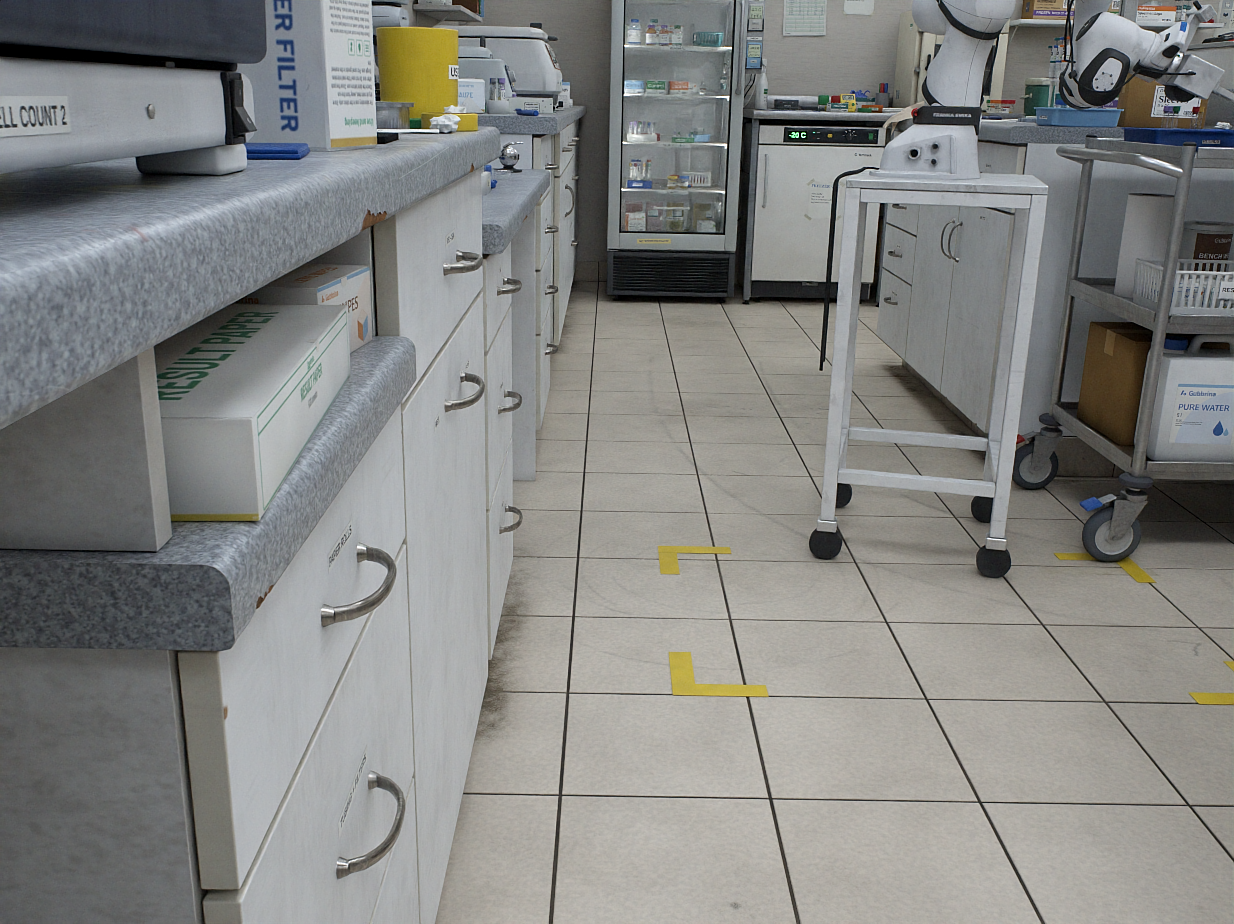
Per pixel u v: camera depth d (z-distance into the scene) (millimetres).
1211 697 1984
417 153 903
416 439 1059
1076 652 2140
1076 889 1494
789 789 1698
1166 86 2466
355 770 821
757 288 5712
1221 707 1954
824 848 1565
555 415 3649
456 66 1447
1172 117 2980
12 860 552
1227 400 2484
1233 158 2306
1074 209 2947
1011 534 2720
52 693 526
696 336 4900
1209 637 2217
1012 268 2609
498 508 1889
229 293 452
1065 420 2881
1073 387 3084
